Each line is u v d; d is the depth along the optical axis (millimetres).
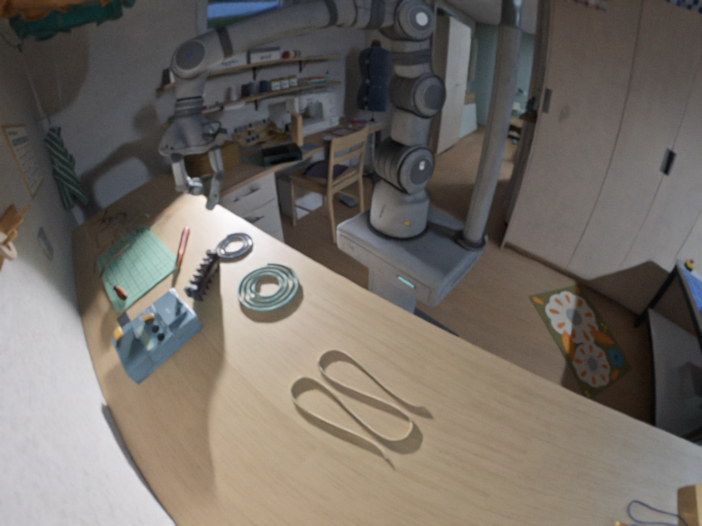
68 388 219
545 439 341
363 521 264
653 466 220
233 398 404
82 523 77
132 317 498
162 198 931
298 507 275
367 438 373
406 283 686
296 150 1517
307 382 445
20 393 109
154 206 885
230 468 306
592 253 1704
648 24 613
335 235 2158
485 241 741
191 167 1269
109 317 483
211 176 1241
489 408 405
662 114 860
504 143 552
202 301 561
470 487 299
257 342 498
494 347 1509
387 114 2730
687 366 830
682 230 1058
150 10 776
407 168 625
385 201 720
